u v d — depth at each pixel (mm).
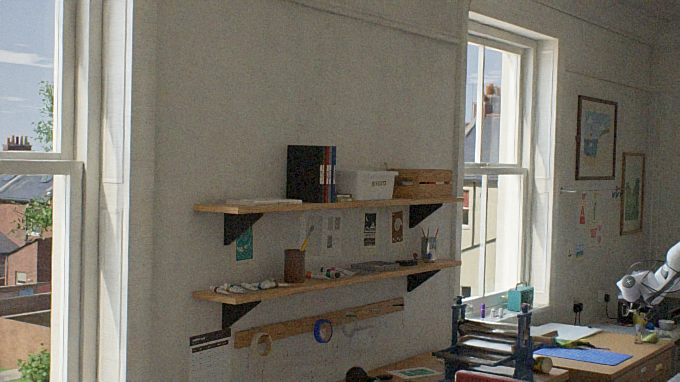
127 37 2857
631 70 6874
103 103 2925
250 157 3347
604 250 6548
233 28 3242
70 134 2912
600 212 6446
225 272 3262
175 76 3021
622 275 6903
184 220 3083
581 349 4875
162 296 3014
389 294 4178
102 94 2927
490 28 5186
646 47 7150
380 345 4133
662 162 7207
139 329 2907
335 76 3761
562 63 5693
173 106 3019
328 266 3702
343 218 3851
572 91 5915
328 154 3431
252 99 3342
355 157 3905
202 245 3159
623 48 6702
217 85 3187
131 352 2892
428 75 4385
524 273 5741
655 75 7229
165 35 2976
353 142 3888
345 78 3820
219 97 3198
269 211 3135
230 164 3259
